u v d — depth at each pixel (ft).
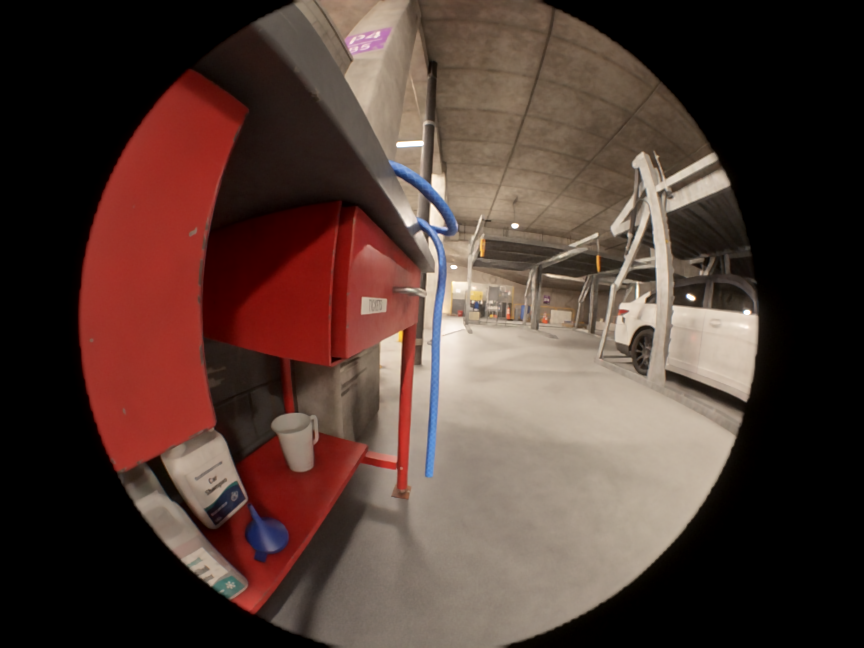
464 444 3.551
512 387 6.450
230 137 0.167
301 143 0.320
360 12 3.019
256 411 2.118
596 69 3.998
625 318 8.212
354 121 0.329
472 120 12.839
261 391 2.242
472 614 0.607
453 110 11.962
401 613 0.656
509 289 44.412
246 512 1.000
